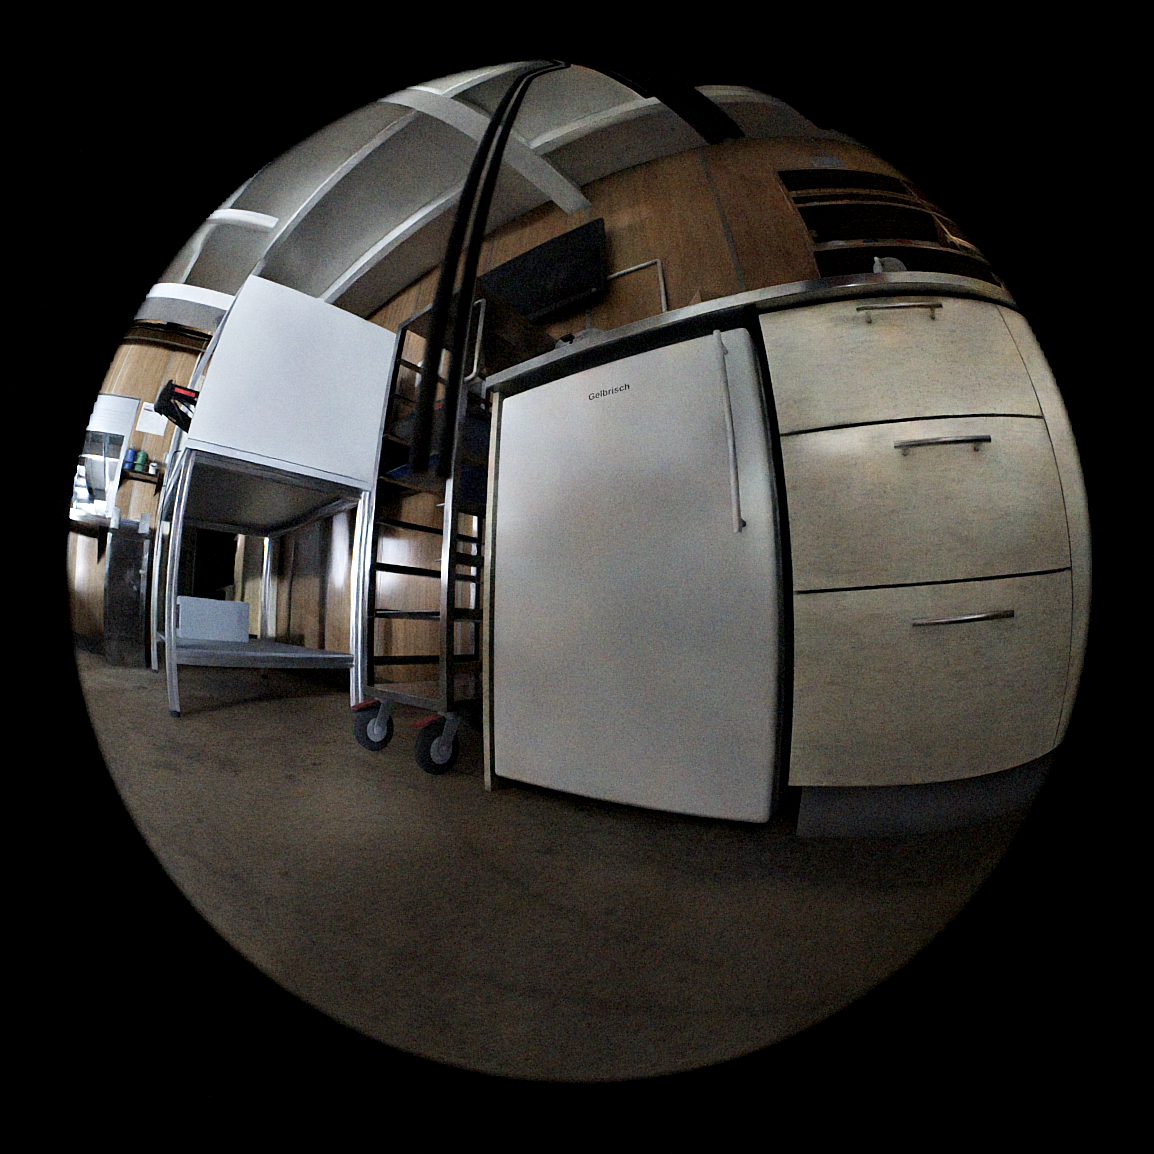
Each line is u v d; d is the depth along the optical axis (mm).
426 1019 222
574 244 1607
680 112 232
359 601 1752
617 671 778
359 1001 217
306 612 2656
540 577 889
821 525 624
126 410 1769
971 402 487
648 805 717
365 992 239
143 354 1771
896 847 487
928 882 346
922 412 540
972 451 490
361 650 1730
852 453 603
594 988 305
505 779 952
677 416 765
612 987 306
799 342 656
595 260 1534
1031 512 423
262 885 377
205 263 1583
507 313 1310
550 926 425
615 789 753
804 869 505
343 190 1541
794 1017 189
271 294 1333
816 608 617
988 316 437
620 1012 262
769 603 653
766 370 810
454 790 906
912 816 517
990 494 472
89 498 4129
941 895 293
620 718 765
